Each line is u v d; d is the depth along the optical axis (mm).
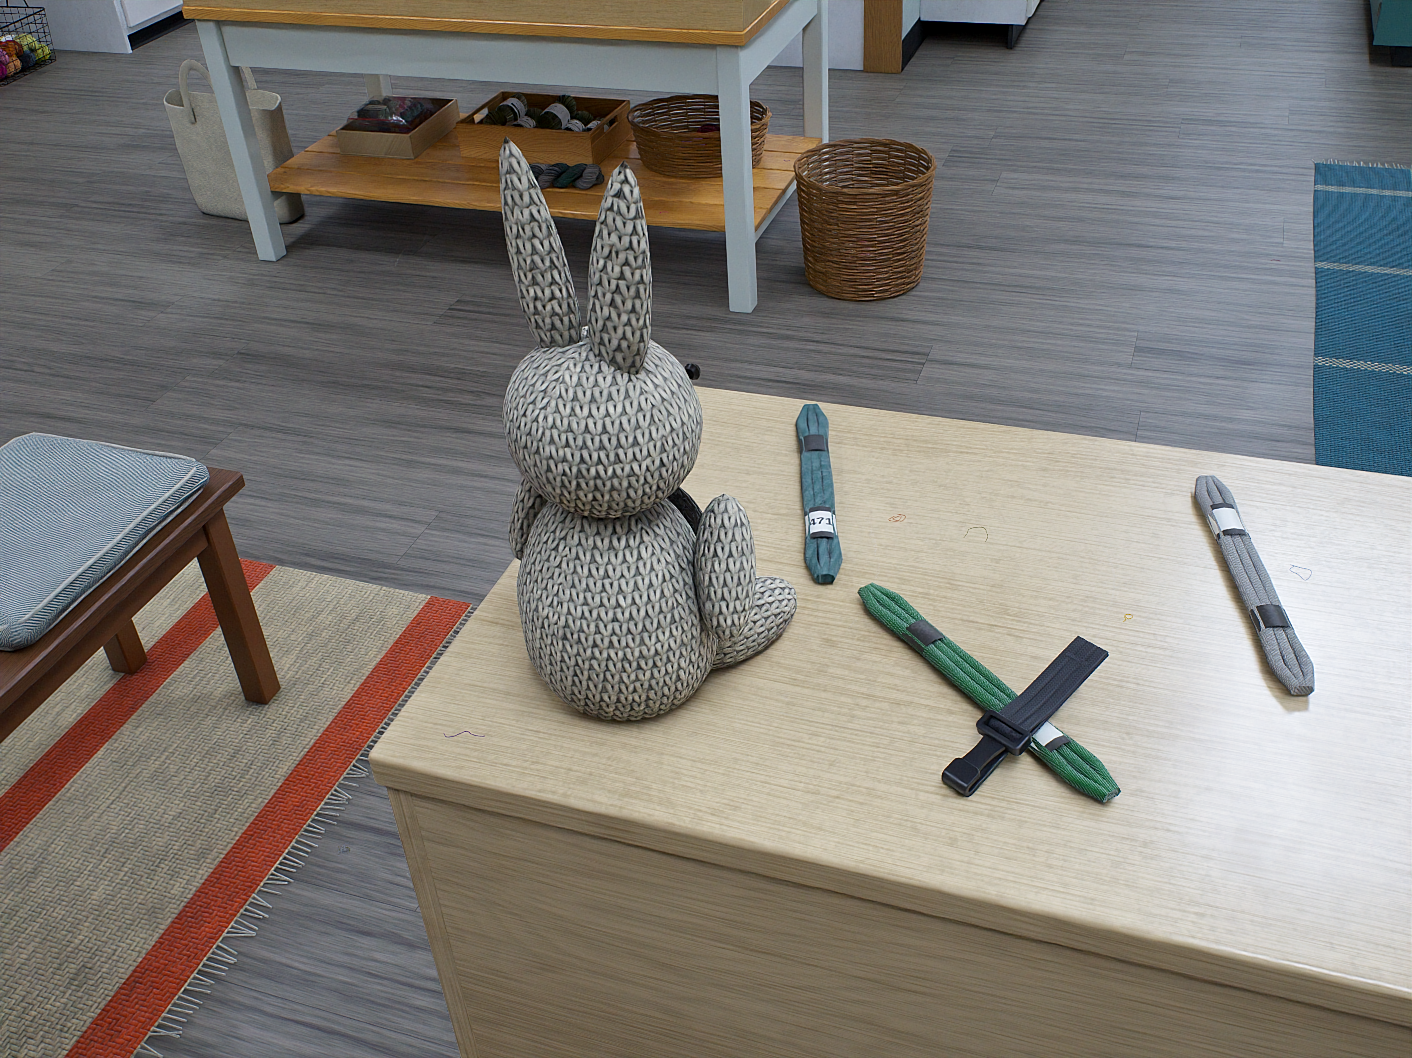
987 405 2973
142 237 3977
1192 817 497
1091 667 531
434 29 3201
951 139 4248
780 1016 559
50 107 4995
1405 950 447
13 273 3822
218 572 2151
